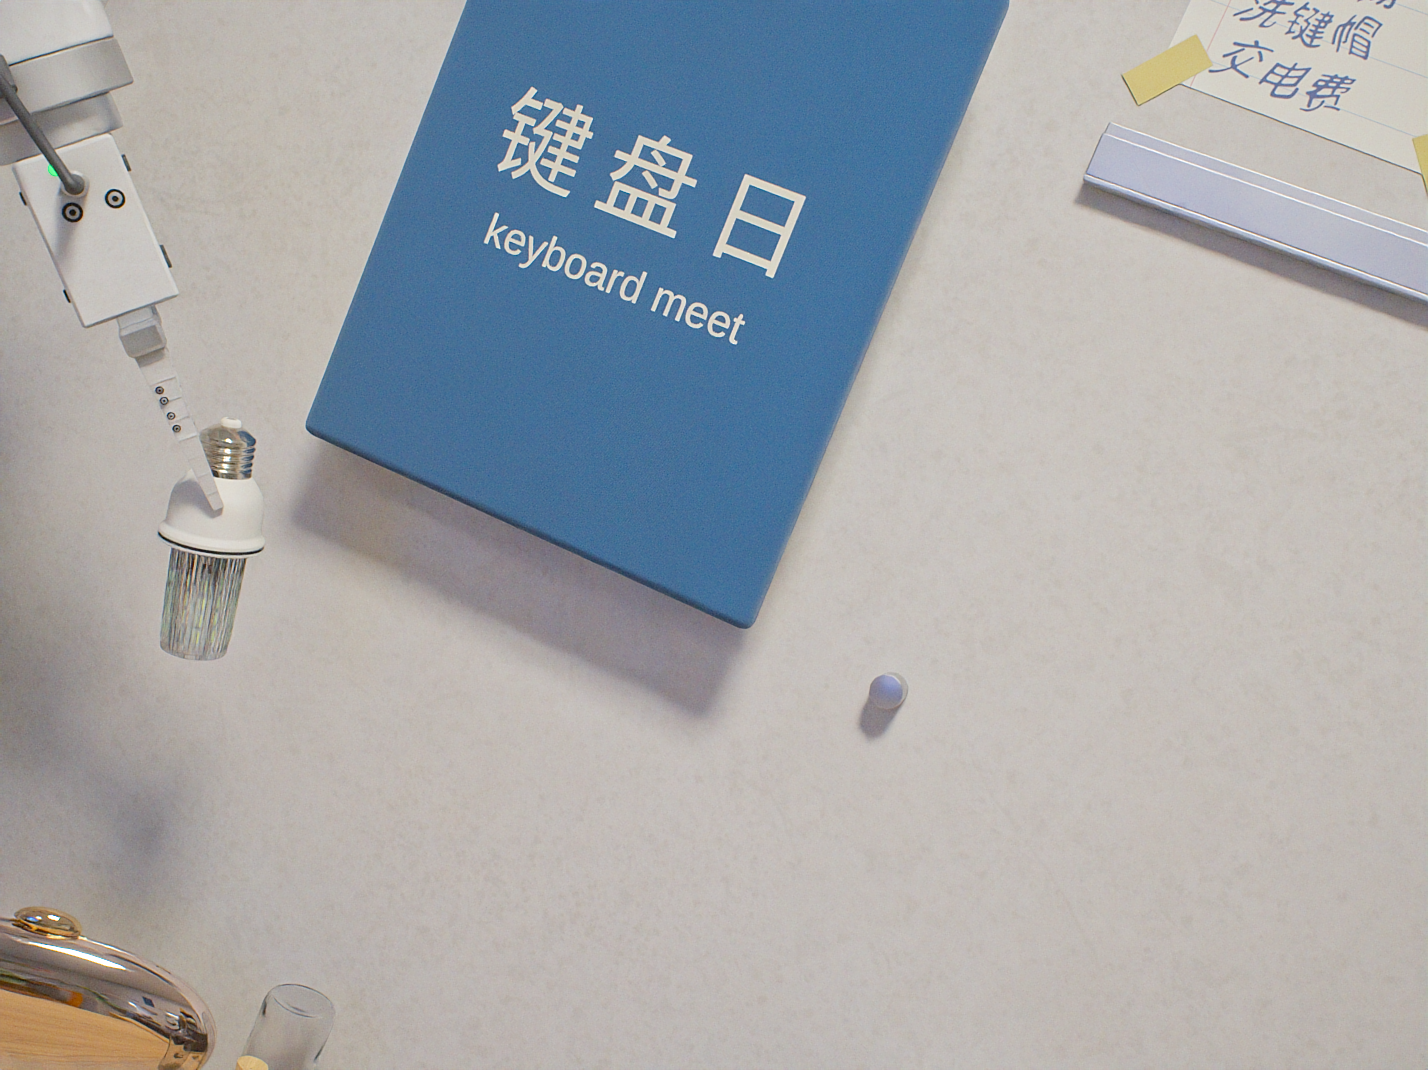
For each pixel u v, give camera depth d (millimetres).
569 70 825
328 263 923
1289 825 783
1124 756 803
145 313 692
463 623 898
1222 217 784
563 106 826
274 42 934
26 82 656
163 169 952
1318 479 781
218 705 937
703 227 805
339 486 919
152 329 687
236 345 938
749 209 799
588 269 821
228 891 934
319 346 923
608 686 875
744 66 801
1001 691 820
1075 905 809
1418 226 771
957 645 826
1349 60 780
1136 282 805
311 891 920
